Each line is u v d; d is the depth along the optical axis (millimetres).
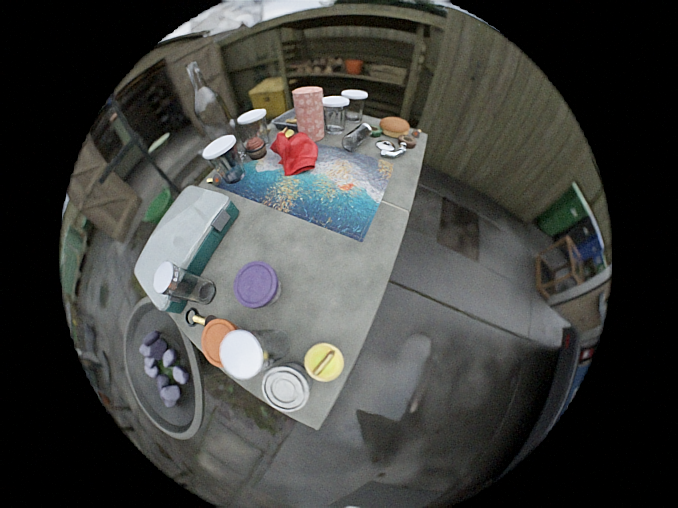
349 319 252
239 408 739
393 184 367
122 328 836
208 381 789
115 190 974
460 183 1497
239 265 289
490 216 1325
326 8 614
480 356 837
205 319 220
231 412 716
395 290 1060
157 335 328
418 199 1375
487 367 793
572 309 280
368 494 411
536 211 1033
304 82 1704
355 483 490
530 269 1081
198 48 705
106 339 706
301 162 367
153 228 1331
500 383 715
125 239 1296
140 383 238
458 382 783
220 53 1261
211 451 522
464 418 653
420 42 602
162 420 192
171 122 2319
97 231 1505
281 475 512
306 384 179
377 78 1133
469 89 659
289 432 694
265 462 560
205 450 512
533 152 669
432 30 561
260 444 631
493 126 784
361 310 257
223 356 132
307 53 1357
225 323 199
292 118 527
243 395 782
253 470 505
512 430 440
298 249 301
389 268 284
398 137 436
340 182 366
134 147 1963
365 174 379
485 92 595
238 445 602
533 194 945
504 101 542
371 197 348
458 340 903
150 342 298
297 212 333
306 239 309
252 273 231
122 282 1049
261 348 142
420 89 1406
